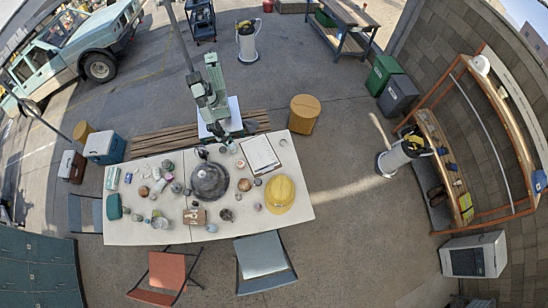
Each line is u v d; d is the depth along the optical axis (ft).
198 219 4.052
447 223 5.488
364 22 7.717
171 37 11.848
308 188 6.949
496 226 3.100
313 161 7.426
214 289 5.294
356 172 7.174
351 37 10.317
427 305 4.204
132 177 4.642
